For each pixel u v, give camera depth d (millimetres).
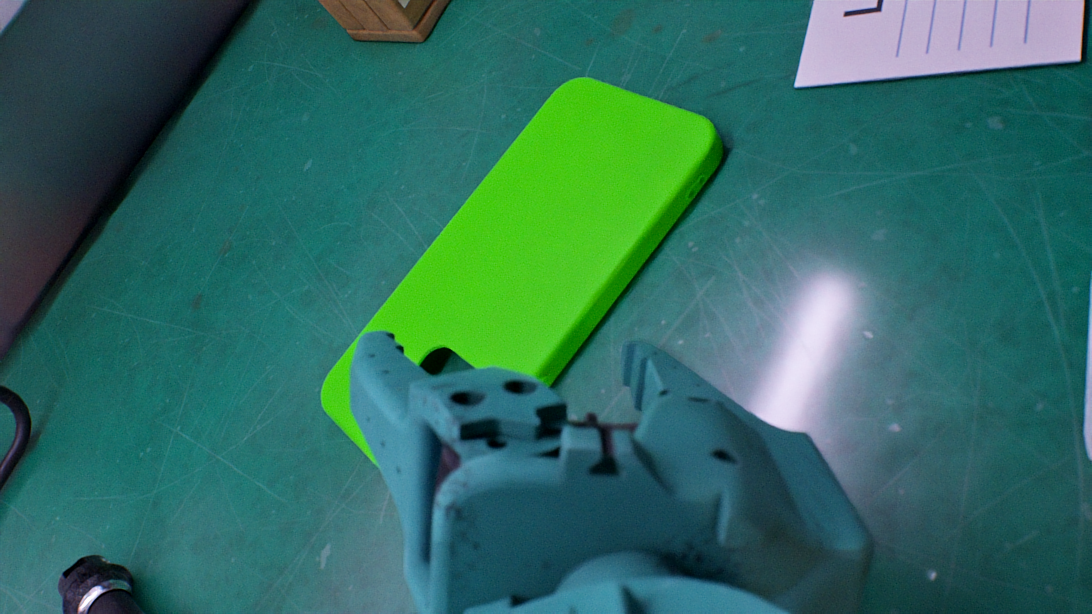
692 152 257
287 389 311
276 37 453
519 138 300
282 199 374
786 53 271
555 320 252
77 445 360
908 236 220
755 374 223
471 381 141
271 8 474
